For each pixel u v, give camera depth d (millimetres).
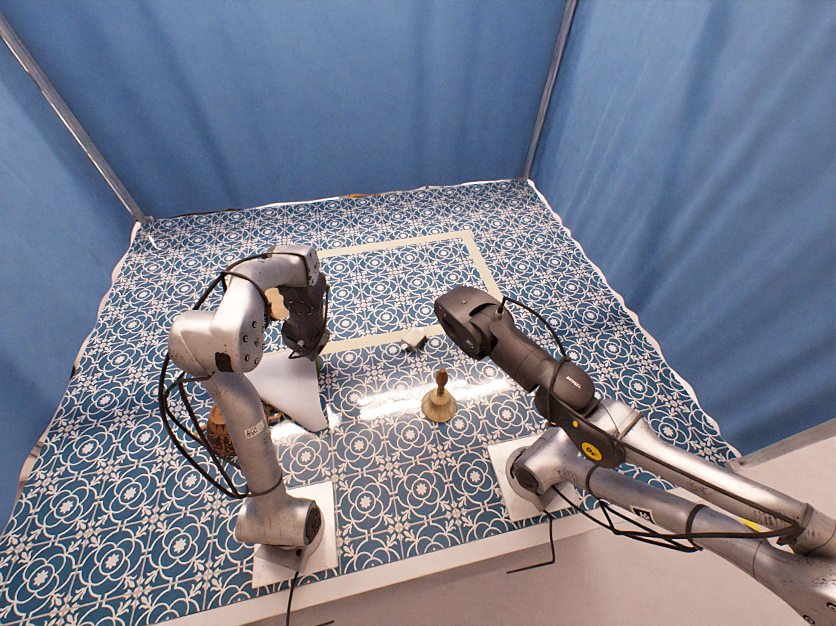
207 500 680
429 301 1005
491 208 1291
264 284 428
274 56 956
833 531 310
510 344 516
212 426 697
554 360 500
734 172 666
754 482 347
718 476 360
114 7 827
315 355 770
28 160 833
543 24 1030
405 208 1285
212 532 647
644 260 918
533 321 963
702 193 733
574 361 885
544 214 1271
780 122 588
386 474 713
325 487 688
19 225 782
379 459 731
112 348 894
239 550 630
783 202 604
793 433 642
